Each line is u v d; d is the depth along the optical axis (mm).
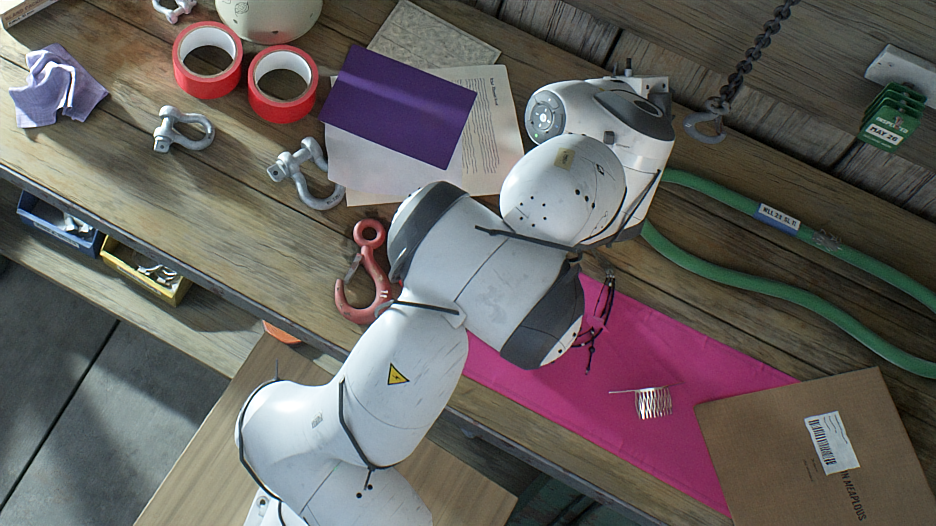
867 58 1746
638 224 1658
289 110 1976
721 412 1809
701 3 1826
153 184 1951
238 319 2534
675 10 1866
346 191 1958
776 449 1786
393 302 1316
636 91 1800
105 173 1957
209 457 1819
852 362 1858
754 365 1849
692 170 2002
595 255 1920
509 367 1832
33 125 1988
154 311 2535
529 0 2083
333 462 1448
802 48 1795
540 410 1803
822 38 1759
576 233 1354
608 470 1766
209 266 1890
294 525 1561
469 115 2028
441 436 2437
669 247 1913
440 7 2133
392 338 1304
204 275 1884
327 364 2497
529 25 2137
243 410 1496
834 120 1881
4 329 2736
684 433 1795
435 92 2045
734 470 1769
